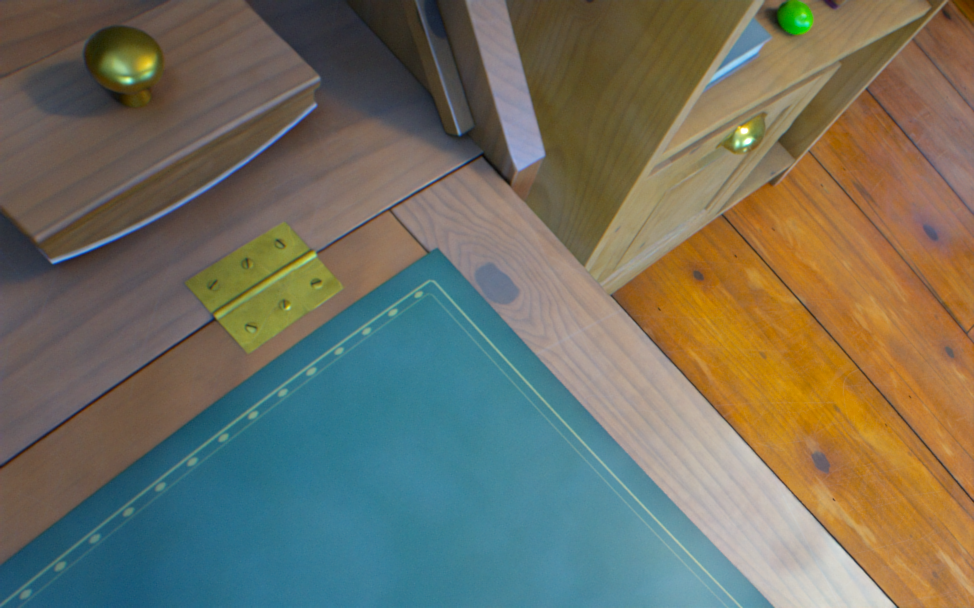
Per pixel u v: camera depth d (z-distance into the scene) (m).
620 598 0.340
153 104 0.247
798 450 1.342
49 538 0.229
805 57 0.887
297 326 0.290
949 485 1.504
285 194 0.297
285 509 0.275
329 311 0.298
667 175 0.804
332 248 0.303
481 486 0.318
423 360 0.315
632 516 0.351
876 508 1.400
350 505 0.288
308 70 0.282
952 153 1.762
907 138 1.690
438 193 0.334
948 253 1.663
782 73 0.860
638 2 0.582
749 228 1.396
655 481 0.361
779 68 0.859
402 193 0.325
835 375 1.421
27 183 0.221
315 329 0.294
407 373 0.311
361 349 0.302
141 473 0.249
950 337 1.601
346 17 0.325
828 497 1.352
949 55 1.864
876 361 1.480
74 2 0.262
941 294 1.619
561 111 0.713
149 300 0.261
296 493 0.278
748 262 1.377
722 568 0.369
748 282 1.367
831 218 1.507
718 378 1.291
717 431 0.384
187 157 0.254
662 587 0.351
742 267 1.368
